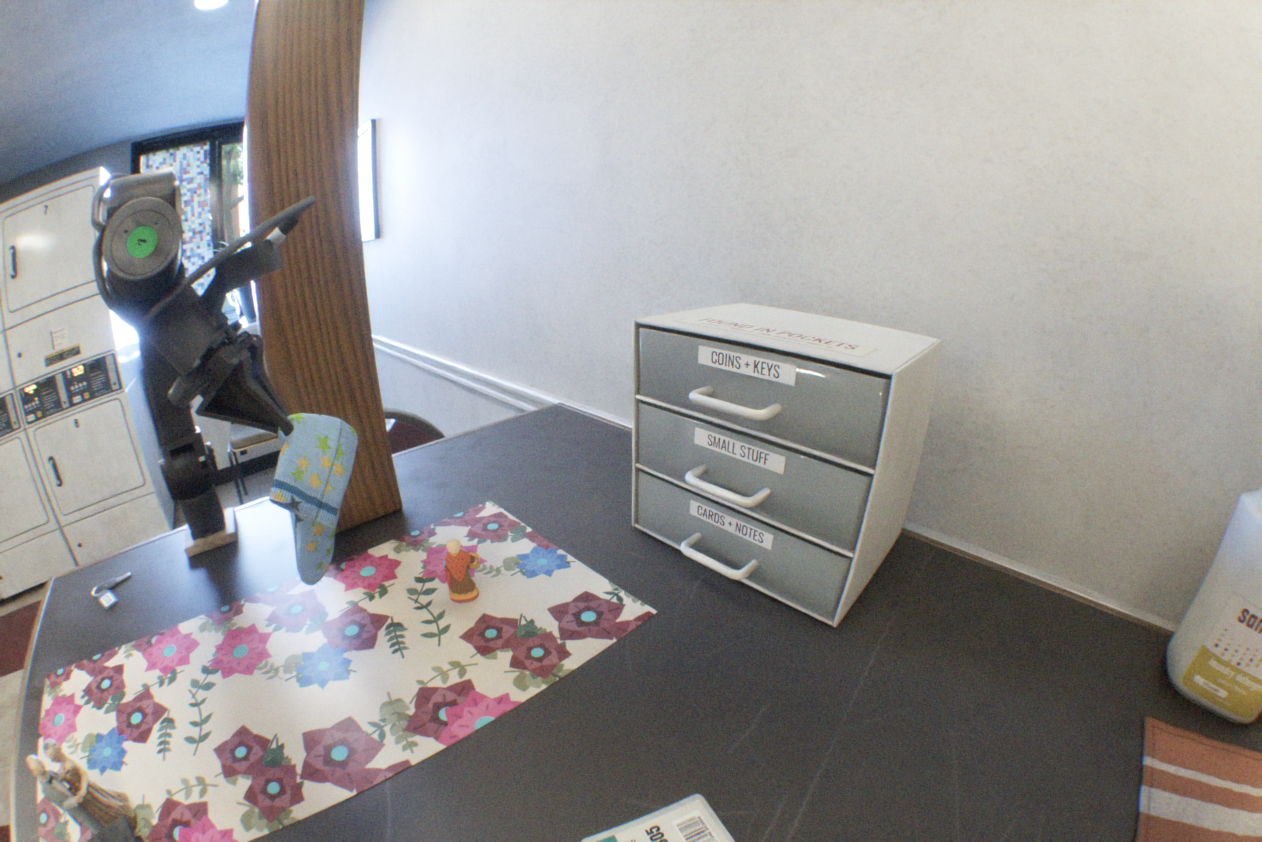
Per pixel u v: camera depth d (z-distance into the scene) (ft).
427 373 5.246
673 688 1.226
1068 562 1.371
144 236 0.673
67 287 4.085
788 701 1.150
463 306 4.235
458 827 0.824
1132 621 1.070
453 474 2.418
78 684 0.836
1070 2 0.687
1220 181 0.524
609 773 0.983
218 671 1.113
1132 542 1.134
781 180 1.907
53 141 3.659
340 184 1.501
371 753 0.976
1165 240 0.816
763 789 0.912
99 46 2.317
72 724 0.689
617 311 2.878
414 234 4.656
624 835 0.820
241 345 1.171
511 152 3.166
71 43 1.800
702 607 1.528
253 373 1.101
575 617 1.496
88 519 5.063
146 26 2.639
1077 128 0.936
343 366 1.734
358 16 1.259
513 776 0.967
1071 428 1.296
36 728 0.580
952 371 1.624
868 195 1.656
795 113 1.739
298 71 1.211
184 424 1.533
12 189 3.695
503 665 1.301
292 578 1.594
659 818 0.857
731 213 2.144
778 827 0.813
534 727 1.107
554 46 2.556
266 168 1.284
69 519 4.755
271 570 1.623
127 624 1.176
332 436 1.243
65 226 3.734
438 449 2.703
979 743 0.888
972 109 1.213
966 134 1.274
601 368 3.123
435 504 2.144
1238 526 0.585
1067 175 1.042
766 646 1.349
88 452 4.948
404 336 5.513
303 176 1.392
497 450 2.684
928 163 1.430
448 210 4.017
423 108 3.932
